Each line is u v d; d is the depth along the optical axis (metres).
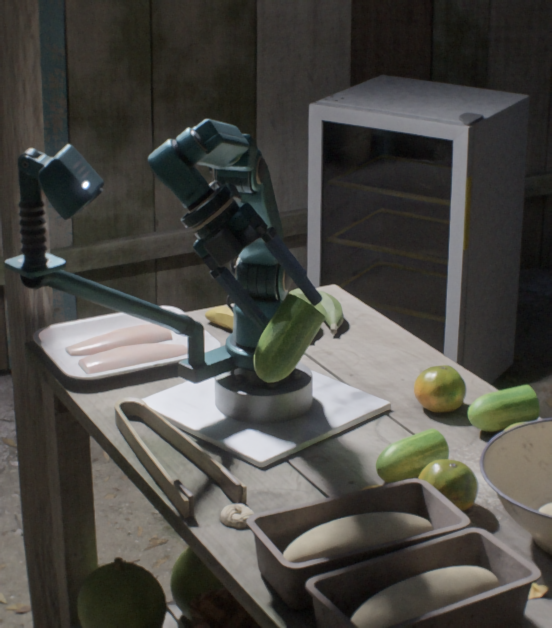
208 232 1.705
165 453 2.020
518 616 1.597
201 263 4.468
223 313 2.433
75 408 2.183
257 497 1.901
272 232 1.715
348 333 2.430
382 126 3.818
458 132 3.705
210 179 4.385
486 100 3.977
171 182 1.702
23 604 3.133
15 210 2.362
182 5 4.146
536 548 1.773
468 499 1.836
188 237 4.366
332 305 2.453
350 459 2.003
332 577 1.586
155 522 3.491
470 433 2.078
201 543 1.793
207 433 2.052
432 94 4.037
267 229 1.712
